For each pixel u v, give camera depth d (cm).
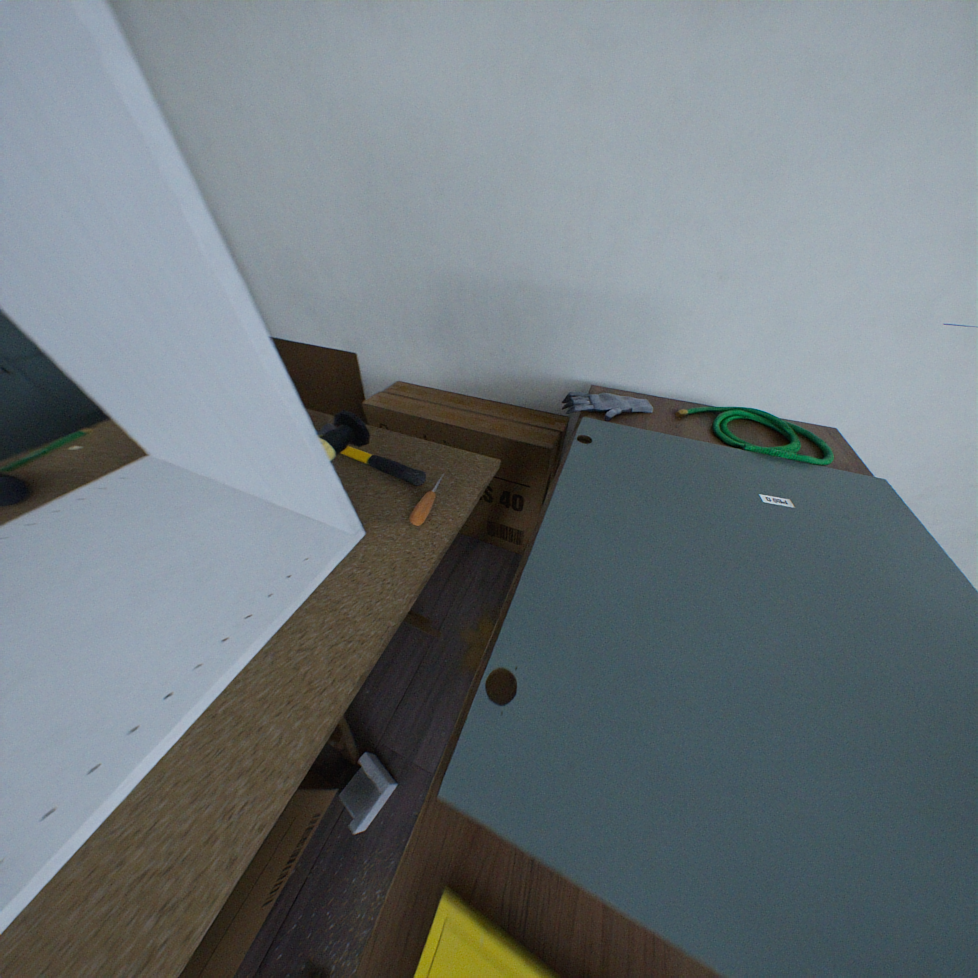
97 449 66.5
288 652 37.2
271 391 31.1
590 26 54.6
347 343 124.0
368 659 36.7
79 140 20.6
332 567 45.3
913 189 52.9
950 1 42.4
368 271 100.5
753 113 54.0
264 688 34.4
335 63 70.6
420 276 95.1
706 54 52.0
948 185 51.4
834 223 58.4
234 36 74.4
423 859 24.3
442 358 111.4
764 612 37.8
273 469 43.6
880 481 56.6
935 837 24.4
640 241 70.5
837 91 49.7
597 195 68.3
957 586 40.9
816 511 50.7
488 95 64.7
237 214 105.2
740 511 50.4
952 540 86.3
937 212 53.4
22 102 20.3
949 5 42.6
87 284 31.2
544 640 35.0
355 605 41.6
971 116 46.9
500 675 33.4
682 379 85.9
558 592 39.4
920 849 23.9
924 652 34.7
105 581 41.8
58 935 22.7
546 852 23.5
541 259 80.1
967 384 65.5
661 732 29.0
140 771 28.5
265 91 79.3
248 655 36.0
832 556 44.1
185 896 24.1
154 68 85.6
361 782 81.3
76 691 32.4
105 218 24.3
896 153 51.3
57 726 30.3
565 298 83.9
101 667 34.1
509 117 65.7
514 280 85.8
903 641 35.5
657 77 55.4
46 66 18.1
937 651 34.8
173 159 20.0
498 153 70.0
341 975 62.3
